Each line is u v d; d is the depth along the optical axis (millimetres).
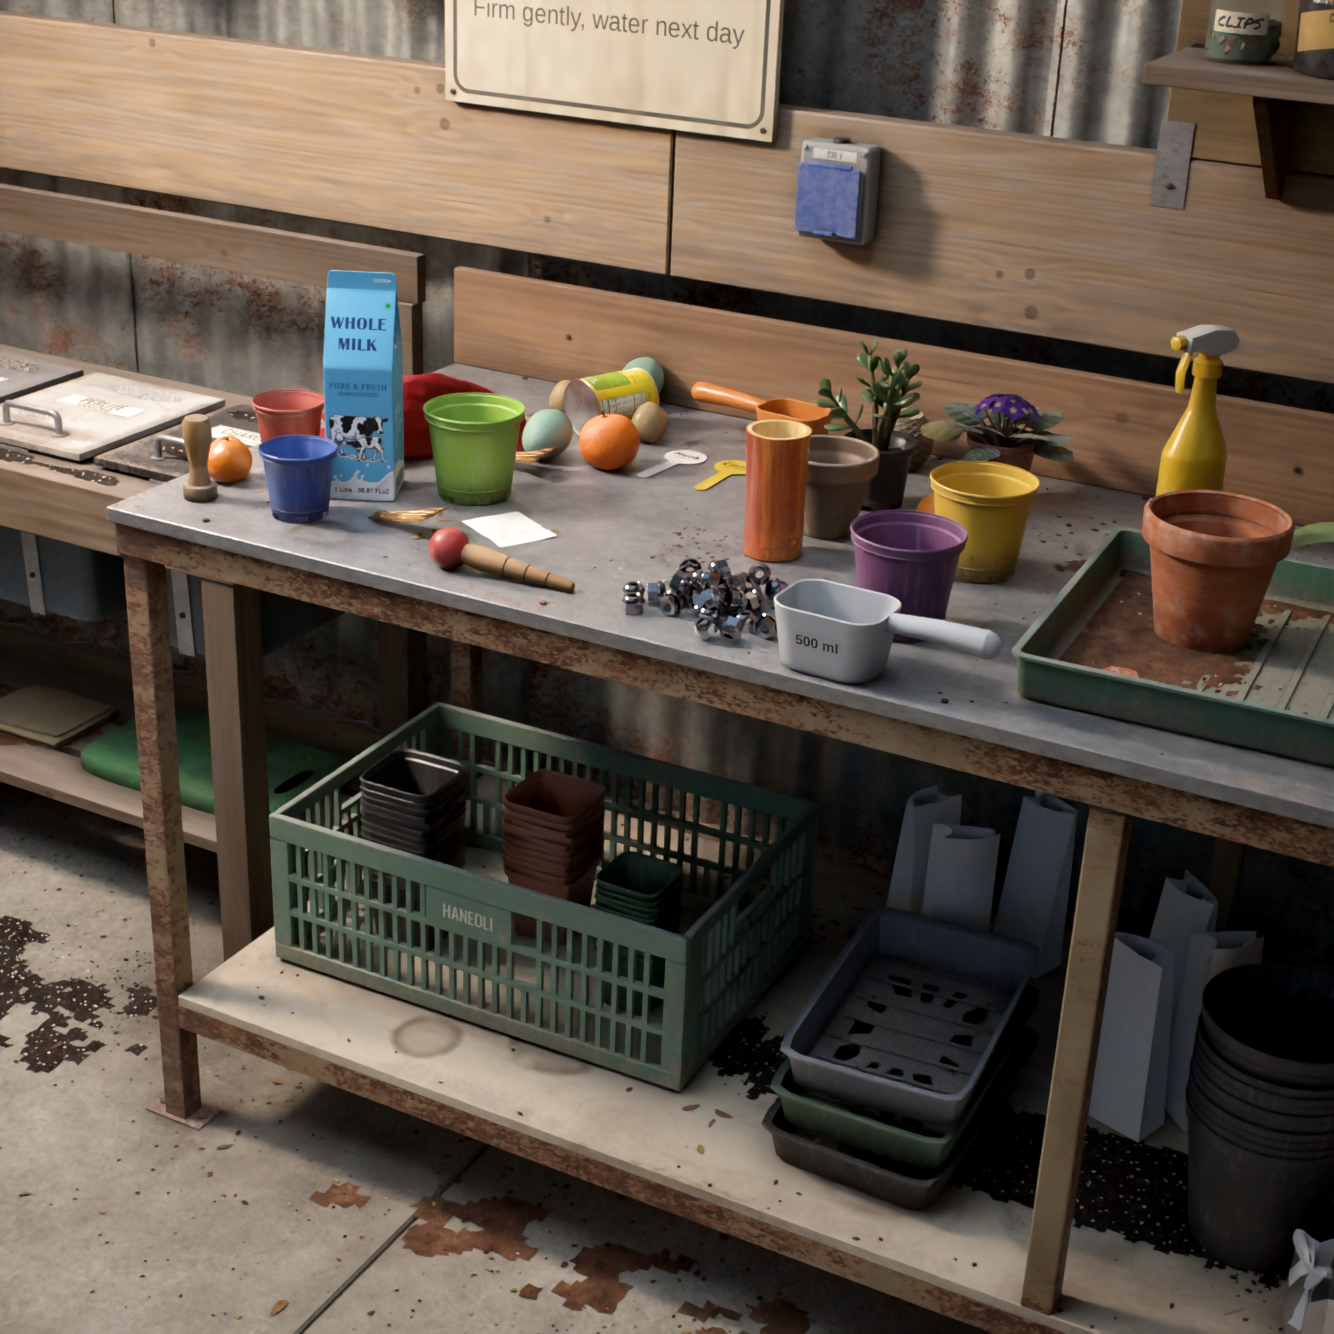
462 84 2814
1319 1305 2043
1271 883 2800
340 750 3515
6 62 3203
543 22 2723
